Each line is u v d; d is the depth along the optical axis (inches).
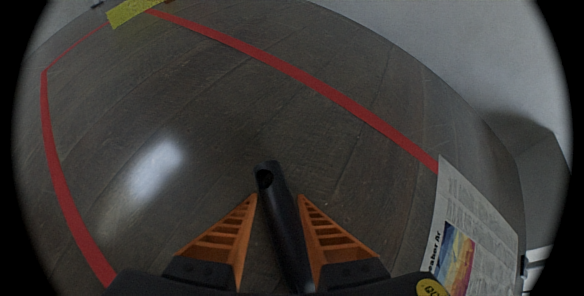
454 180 8.49
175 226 5.04
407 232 6.44
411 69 14.30
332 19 16.05
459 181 8.56
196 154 6.52
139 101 7.11
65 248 2.82
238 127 7.50
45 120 4.72
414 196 7.42
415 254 5.94
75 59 7.62
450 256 5.96
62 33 9.44
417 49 19.32
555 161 7.37
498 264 5.69
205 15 12.42
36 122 4.33
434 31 16.11
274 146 7.38
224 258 2.76
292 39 12.03
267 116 8.07
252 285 4.65
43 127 4.49
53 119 5.02
